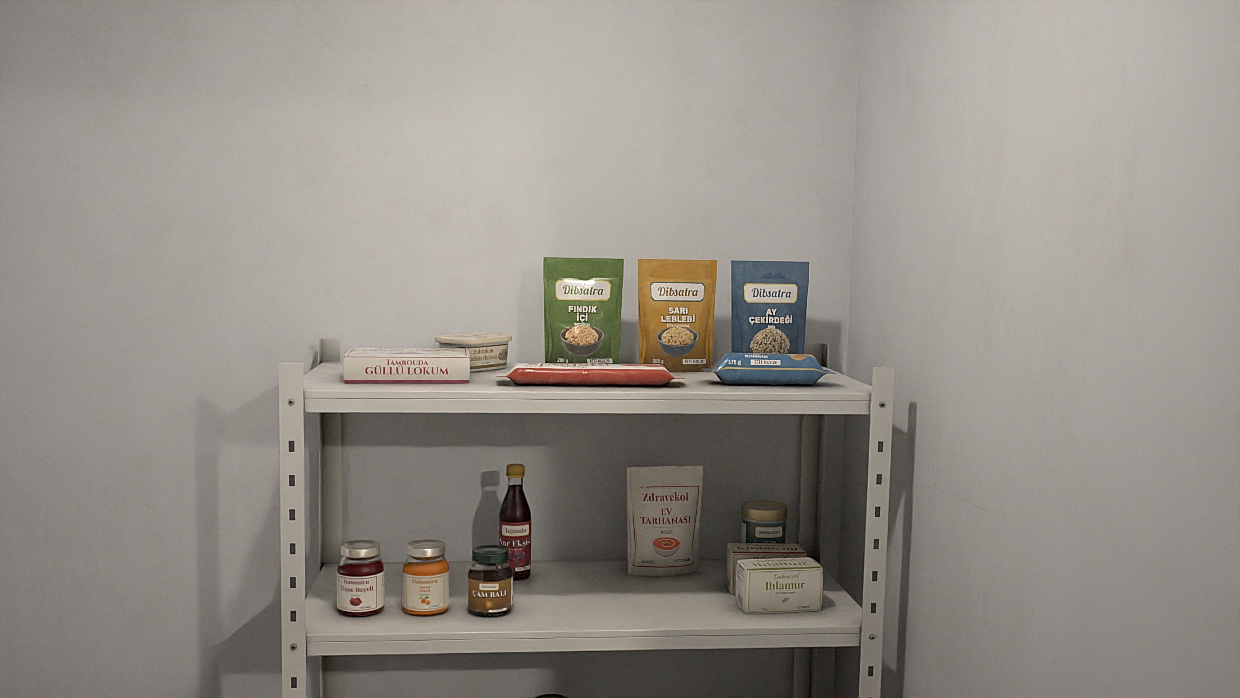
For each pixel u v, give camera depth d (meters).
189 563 2.021
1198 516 1.040
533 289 2.031
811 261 2.075
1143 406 1.130
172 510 2.008
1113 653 1.182
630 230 2.037
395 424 2.031
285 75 1.951
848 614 1.795
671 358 1.921
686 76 2.018
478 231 2.010
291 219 1.977
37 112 1.918
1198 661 1.038
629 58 2.005
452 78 1.979
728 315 2.070
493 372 1.873
